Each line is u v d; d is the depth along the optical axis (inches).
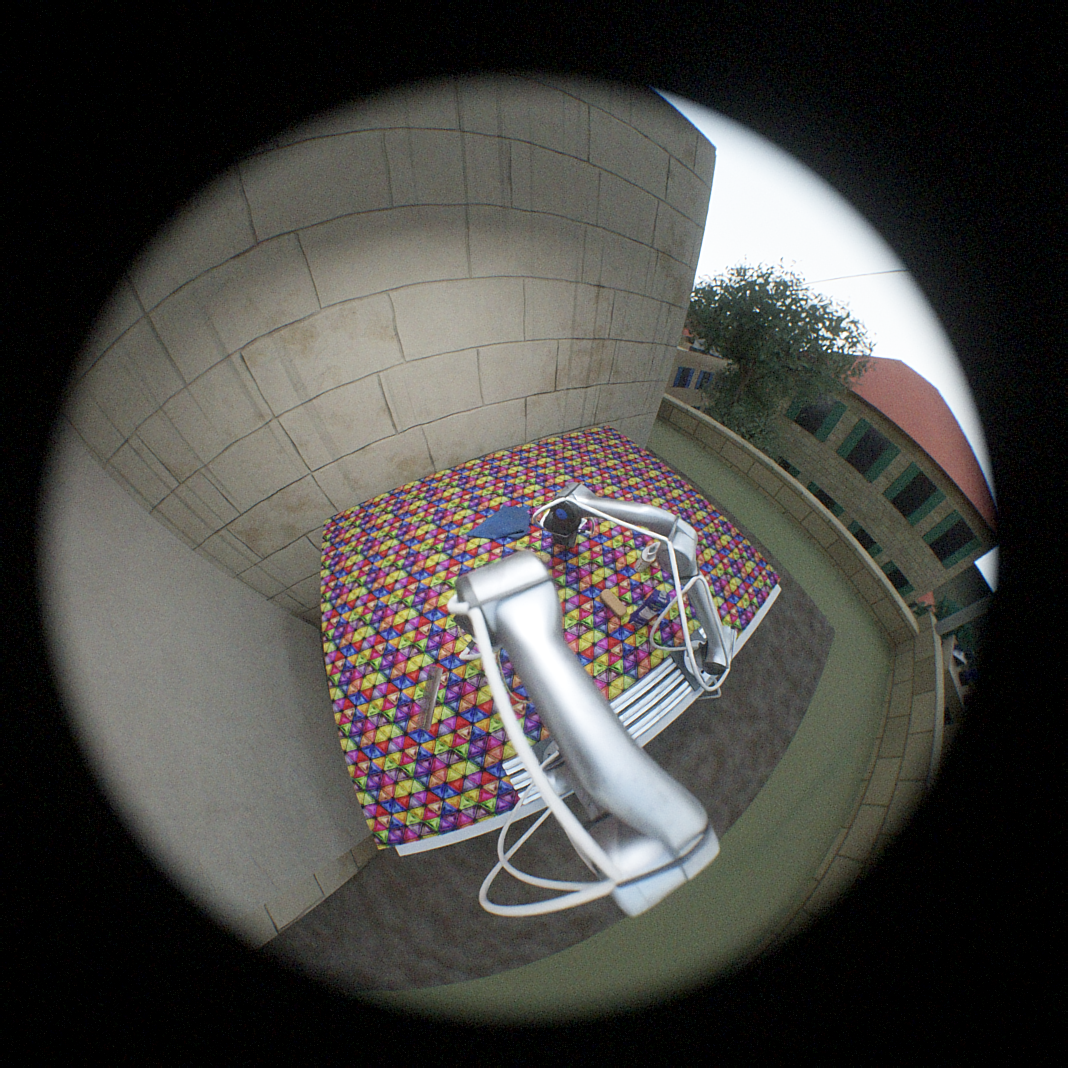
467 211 14.41
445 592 28.89
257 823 11.94
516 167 10.15
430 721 20.24
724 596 26.63
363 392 28.38
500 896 22.56
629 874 2.34
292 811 18.52
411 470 43.04
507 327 30.84
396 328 23.98
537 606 6.43
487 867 27.27
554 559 31.20
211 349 11.39
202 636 21.13
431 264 19.00
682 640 23.98
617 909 18.06
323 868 14.20
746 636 23.15
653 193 14.07
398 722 20.10
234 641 27.92
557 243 21.31
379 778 16.44
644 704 19.70
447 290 22.78
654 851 2.62
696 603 15.75
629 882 2.06
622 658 23.54
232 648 26.77
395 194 9.70
